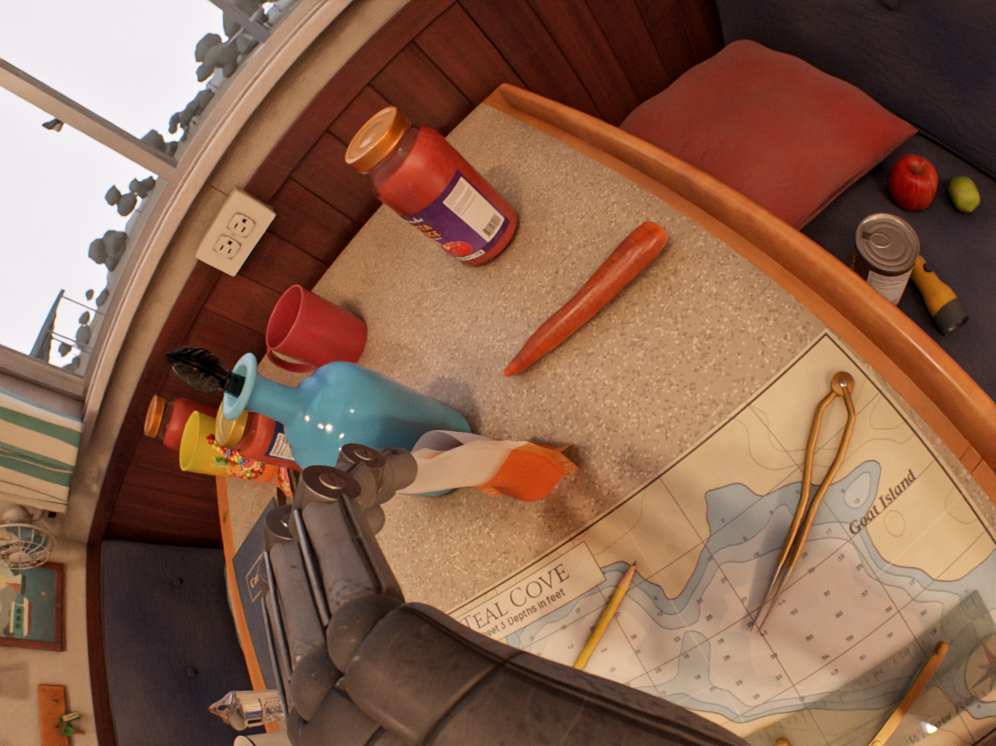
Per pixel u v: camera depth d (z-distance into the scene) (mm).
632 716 52
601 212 371
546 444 328
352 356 494
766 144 437
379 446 276
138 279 458
